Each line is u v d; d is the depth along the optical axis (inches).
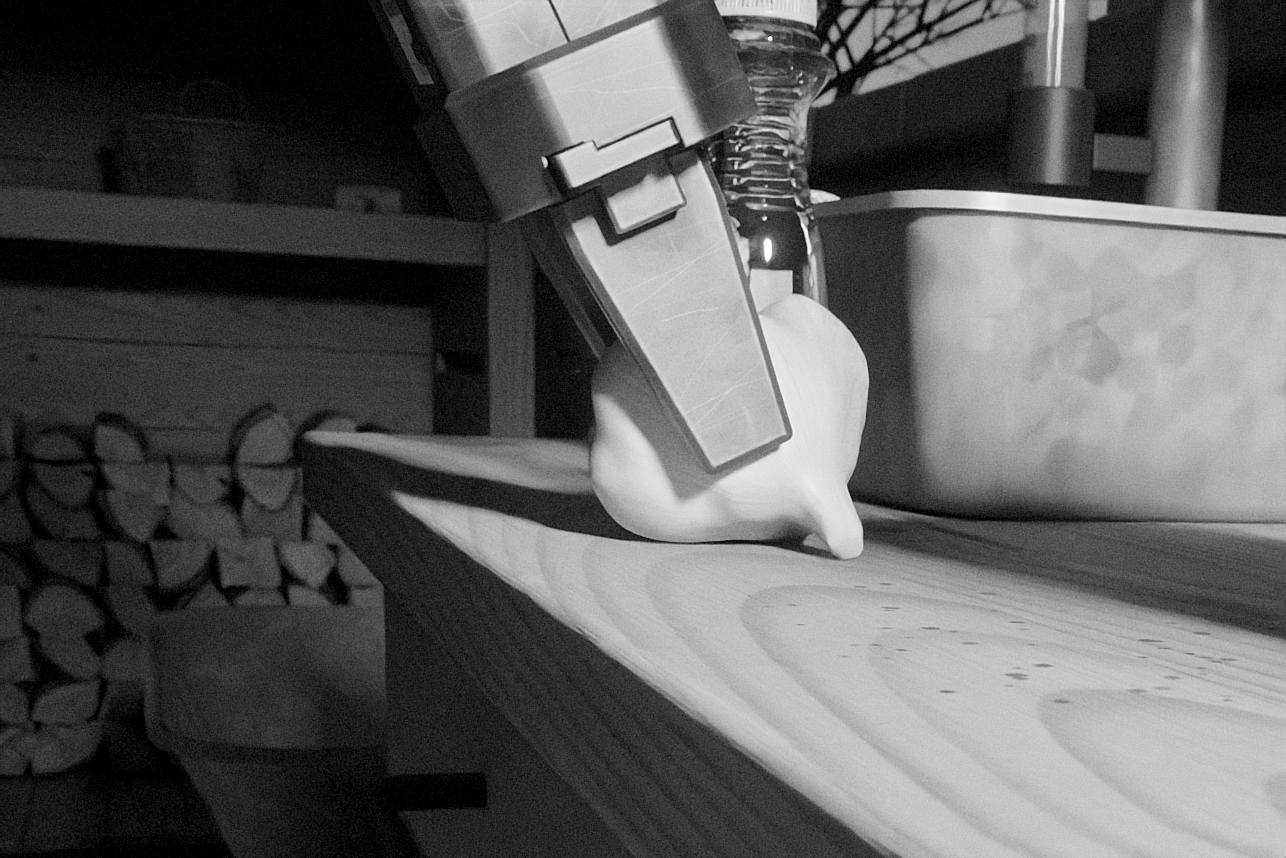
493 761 22.82
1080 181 43.57
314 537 139.82
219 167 123.69
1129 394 21.58
